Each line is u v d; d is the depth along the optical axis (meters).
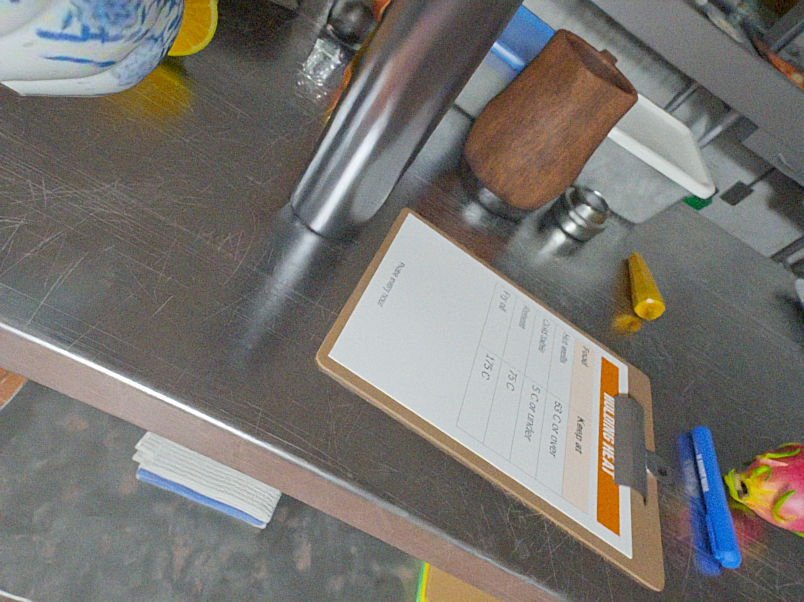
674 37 2.230
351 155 0.441
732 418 0.673
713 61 2.260
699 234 0.970
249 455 0.371
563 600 0.415
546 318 0.595
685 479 0.563
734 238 1.041
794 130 2.371
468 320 0.528
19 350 0.340
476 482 0.430
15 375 1.180
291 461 0.368
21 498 0.849
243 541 0.957
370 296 0.481
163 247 0.410
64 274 0.363
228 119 0.527
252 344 0.400
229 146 0.507
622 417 0.554
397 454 0.409
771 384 0.773
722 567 0.516
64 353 0.338
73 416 0.939
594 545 0.451
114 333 0.356
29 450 0.886
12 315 0.334
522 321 0.571
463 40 0.375
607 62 0.636
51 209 0.385
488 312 0.551
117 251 0.390
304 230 0.493
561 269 0.678
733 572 0.520
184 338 0.377
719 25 2.292
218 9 0.623
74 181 0.406
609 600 0.432
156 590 0.863
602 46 2.827
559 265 0.681
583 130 0.590
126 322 0.364
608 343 0.636
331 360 0.423
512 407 0.491
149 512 0.914
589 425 0.529
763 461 0.565
